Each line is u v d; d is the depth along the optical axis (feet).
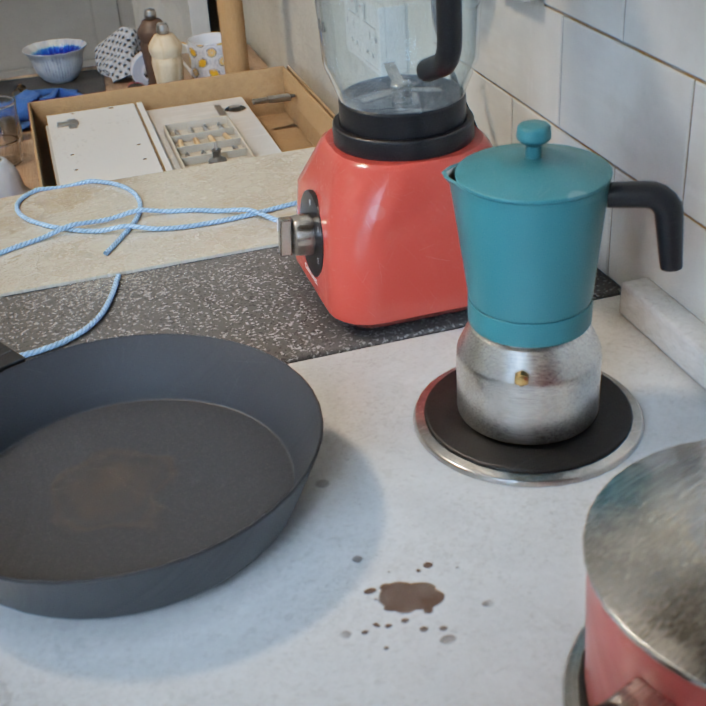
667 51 2.587
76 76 6.904
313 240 2.961
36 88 6.825
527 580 2.073
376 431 2.522
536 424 2.354
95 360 2.590
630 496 1.738
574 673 1.852
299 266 3.298
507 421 2.366
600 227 2.212
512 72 3.462
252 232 3.503
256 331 2.971
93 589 1.893
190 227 3.549
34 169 5.614
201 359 2.584
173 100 5.896
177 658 1.954
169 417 2.546
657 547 1.615
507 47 3.460
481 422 2.412
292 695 1.866
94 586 1.885
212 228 3.548
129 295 3.199
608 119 2.927
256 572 2.136
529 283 2.205
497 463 2.349
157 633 2.010
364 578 2.103
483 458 2.367
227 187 3.843
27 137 6.052
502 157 2.228
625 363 2.711
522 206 2.106
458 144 2.832
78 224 3.581
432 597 2.046
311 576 2.117
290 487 2.292
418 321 2.966
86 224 3.595
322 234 2.900
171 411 2.568
